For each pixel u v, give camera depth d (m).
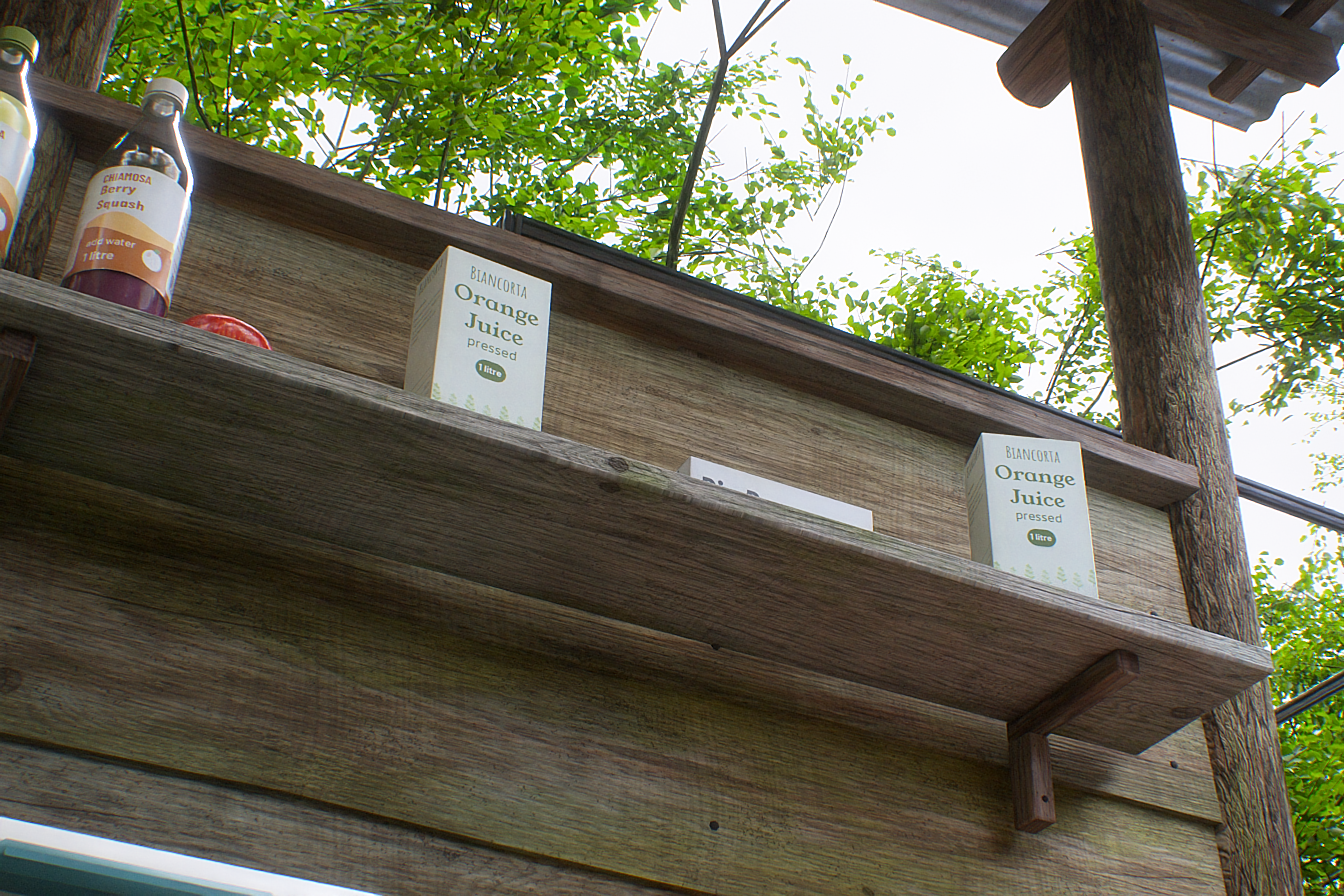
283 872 1.353
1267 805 1.830
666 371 1.788
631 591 1.542
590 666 1.565
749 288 23.831
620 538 1.476
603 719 1.553
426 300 1.522
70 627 1.370
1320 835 16.696
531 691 1.534
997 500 1.682
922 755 1.696
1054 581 1.642
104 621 1.386
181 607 1.424
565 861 1.464
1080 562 1.658
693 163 14.215
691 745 1.580
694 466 1.525
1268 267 20.785
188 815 1.343
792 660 1.635
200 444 1.376
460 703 1.495
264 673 1.426
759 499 1.465
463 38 15.988
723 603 1.557
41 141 1.547
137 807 1.328
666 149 25.149
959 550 1.842
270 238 1.647
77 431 1.364
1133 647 1.613
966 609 1.562
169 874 0.770
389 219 1.673
